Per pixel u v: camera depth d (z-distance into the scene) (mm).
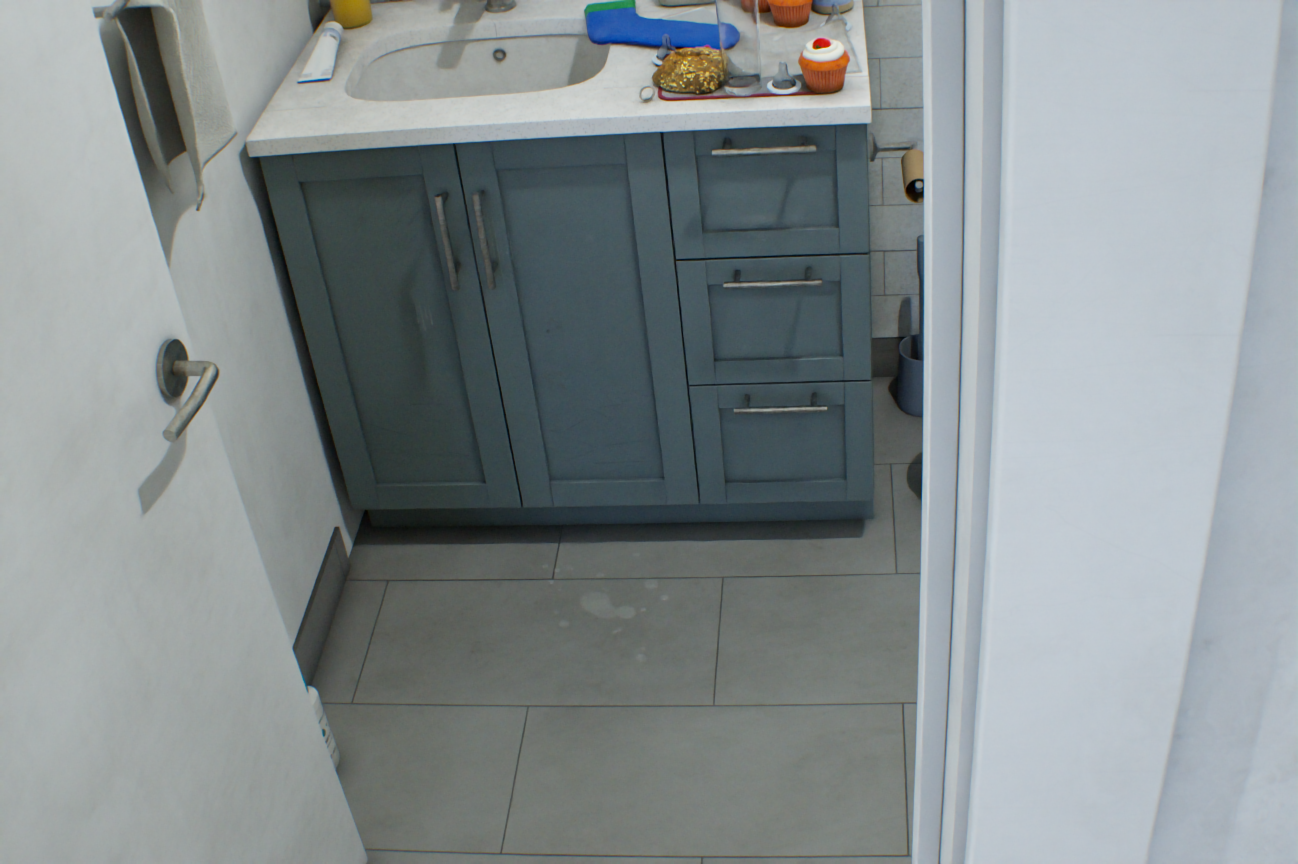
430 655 2622
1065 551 480
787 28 2447
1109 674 512
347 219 2427
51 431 1424
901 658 2509
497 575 2768
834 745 2377
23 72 1355
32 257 1384
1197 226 406
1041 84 386
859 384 2525
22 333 1371
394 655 2629
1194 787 569
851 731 2396
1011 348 436
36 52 1374
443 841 2299
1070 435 453
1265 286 435
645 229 2384
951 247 497
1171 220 406
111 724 1534
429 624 2683
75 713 1464
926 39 465
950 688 613
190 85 1990
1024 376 441
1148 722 525
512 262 2449
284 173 2376
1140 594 489
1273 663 526
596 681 2538
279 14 2529
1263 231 424
